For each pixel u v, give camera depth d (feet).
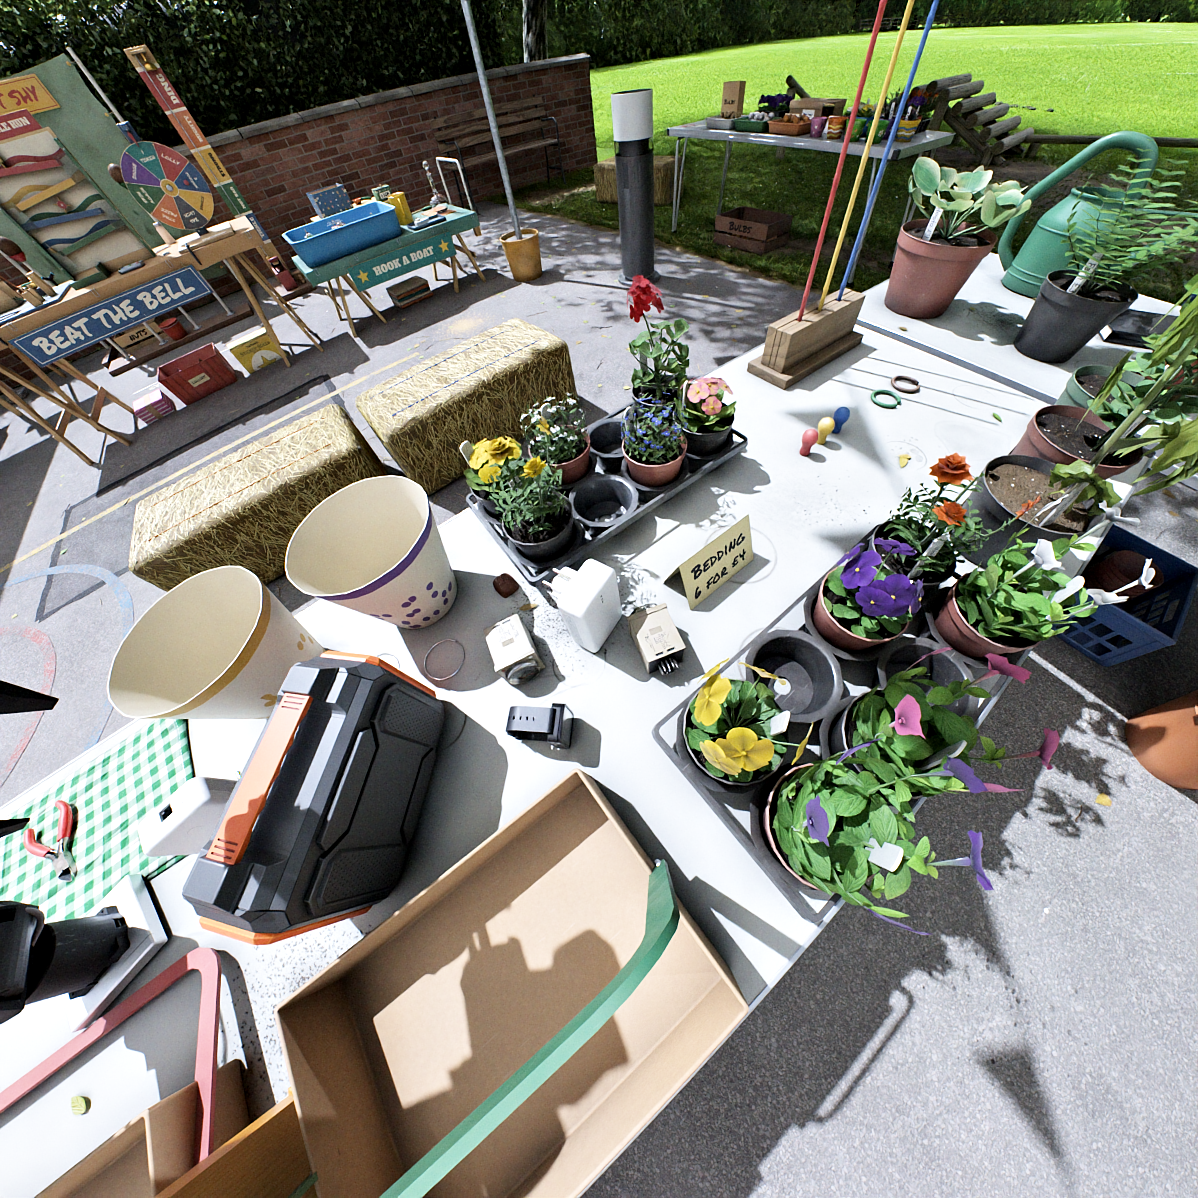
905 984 2.431
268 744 0.895
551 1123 0.854
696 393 1.679
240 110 10.976
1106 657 3.309
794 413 2.219
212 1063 0.875
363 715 1.015
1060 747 3.083
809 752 1.278
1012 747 3.131
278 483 4.244
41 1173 0.840
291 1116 0.789
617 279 9.070
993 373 2.312
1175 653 3.371
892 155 5.942
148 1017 1.015
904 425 2.094
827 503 1.839
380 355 8.140
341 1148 0.757
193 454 6.892
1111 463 1.451
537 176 15.818
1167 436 1.100
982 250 2.272
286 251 12.685
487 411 5.158
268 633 1.220
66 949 0.943
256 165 10.932
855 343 2.524
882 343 2.566
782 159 14.815
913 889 2.709
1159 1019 2.158
